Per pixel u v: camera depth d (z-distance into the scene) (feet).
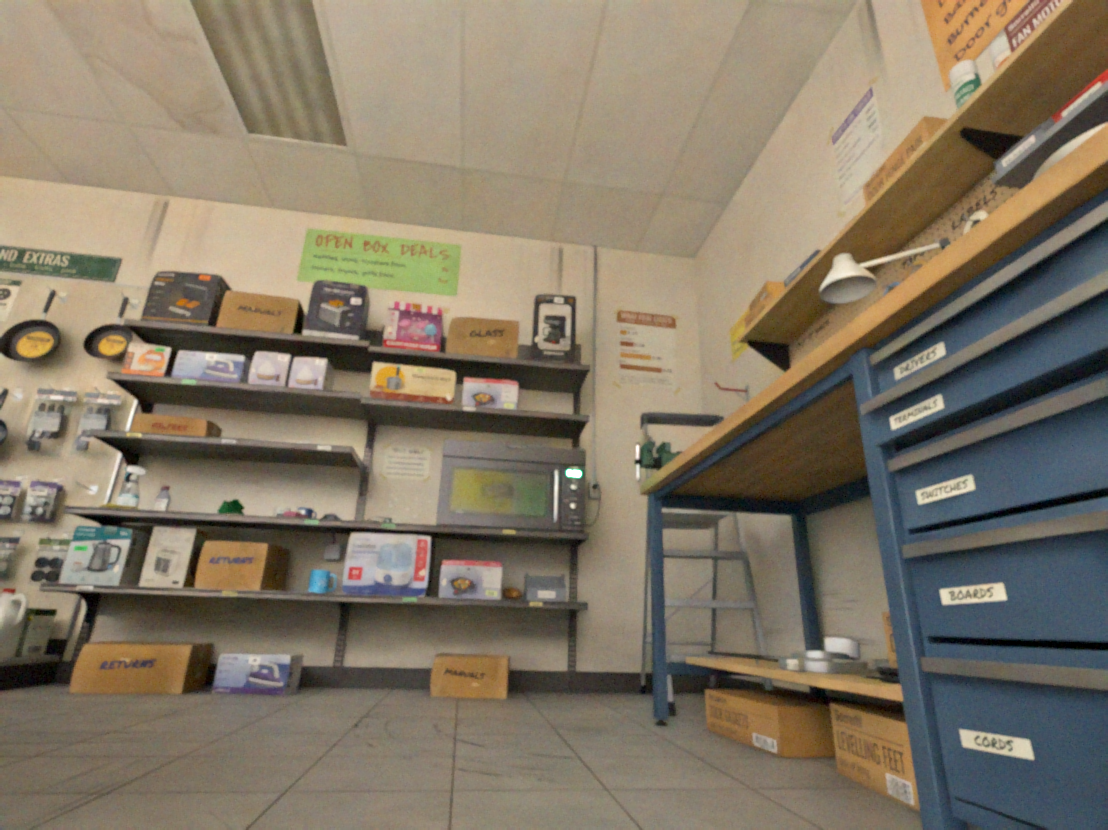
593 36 8.715
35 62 9.403
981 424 2.826
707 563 11.436
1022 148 4.625
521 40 8.807
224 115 10.292
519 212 12.486
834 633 7.521
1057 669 2.285
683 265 13.724
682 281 13.569
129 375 9.531
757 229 10.630
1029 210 2.528
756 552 9.722
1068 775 2.301
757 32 8.585
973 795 2.710
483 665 9.064
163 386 9.933
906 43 7.046
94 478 10.193
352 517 10.712
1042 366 2.420
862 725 4.508
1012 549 2.613
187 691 8.563
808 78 9.256
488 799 3.816
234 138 10.766
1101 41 4.377
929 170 5.637
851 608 7.230
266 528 10.170
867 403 3.354
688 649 10.840
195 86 9.750
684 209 12.245
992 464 2.748
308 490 10.753
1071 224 2.370
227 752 4.901
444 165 11.250
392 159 11.143
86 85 9.785
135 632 9.594
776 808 3.814
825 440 5.548
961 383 2.821
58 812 3.320
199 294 10.270
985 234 2.744
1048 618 2.428
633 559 11.241
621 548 11.277
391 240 12.741
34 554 9.671
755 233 10.698
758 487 7.432
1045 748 2.398
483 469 9.948
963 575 2.860
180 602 9.837
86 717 6.314
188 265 11.855
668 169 11.189
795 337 8.900
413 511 10.914
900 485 3.329
